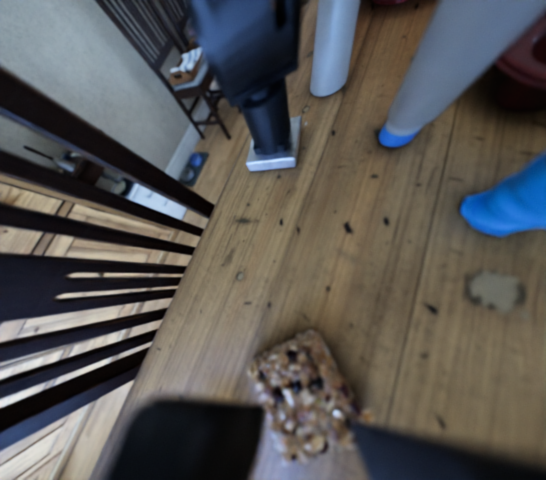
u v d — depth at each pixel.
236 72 0.097
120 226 0.919
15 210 0.119
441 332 0.107
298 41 0.099
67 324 0.837
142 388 0.178
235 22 0.077
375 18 0.212
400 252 0.128
